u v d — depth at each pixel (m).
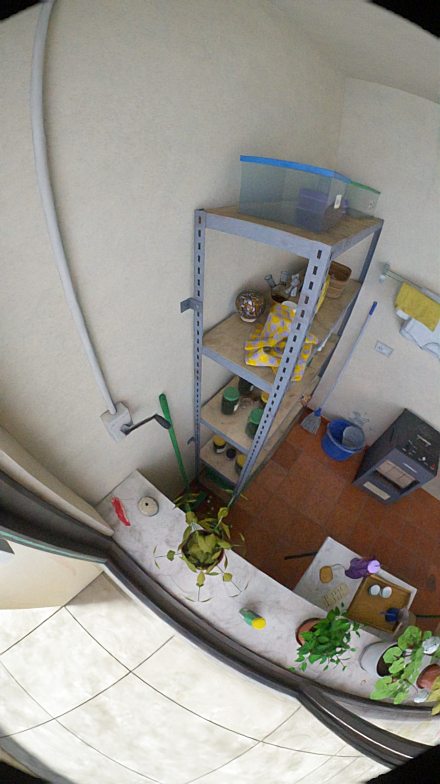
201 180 0.530
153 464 1.229
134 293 0.604
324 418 2.369
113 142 0.315
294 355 0.655
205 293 0.836
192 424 1.352
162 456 1.264
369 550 1.591
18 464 0.388
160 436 1.132
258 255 0.962
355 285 1.337
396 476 1.599
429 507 1.757
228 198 0.643
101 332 0.589
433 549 1.473
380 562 1.507
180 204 0.538
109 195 0.393
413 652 0.340
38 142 0.206
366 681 0.418
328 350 1.603
